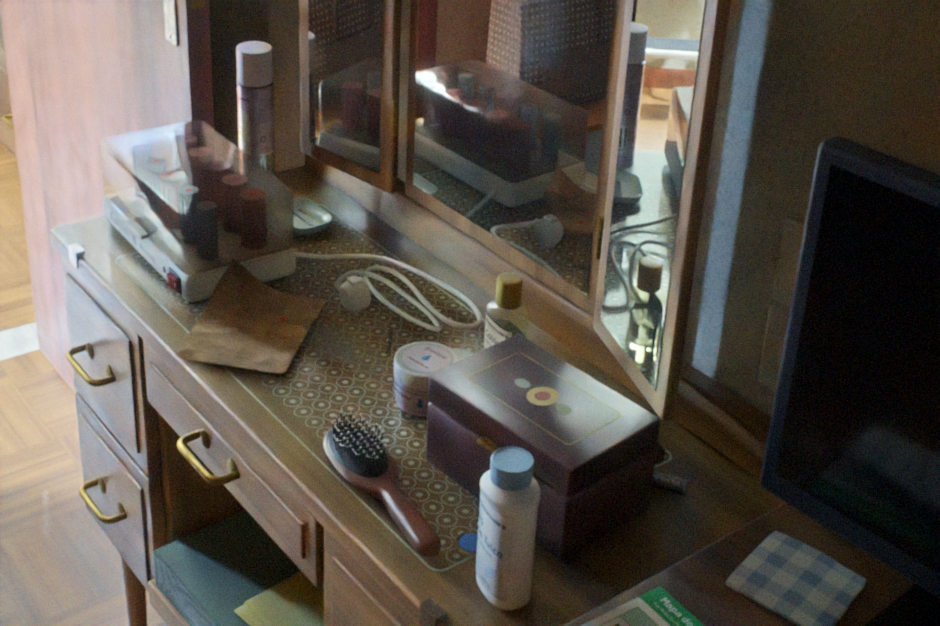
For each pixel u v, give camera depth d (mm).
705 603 1113
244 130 1813
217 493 1743
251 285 1608
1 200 3589
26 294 3152
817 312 1060
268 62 1780
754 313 1337
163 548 1675
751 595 1117
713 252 1364
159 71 2007
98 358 1717
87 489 1897
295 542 1345
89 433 1826
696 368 1426
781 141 1256
